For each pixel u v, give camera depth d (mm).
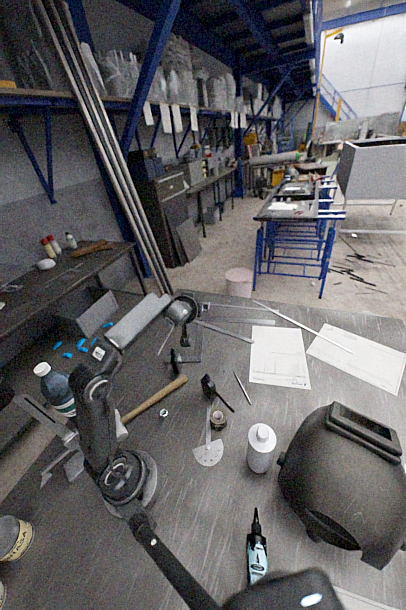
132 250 2200
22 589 447
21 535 486
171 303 428
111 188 2772
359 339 862
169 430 687
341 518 350
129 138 2324
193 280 3171
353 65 13155
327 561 430
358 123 9959
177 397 773
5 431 1444
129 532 507
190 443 649
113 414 385
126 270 3301
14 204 1871
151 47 1732
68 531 520
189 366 873
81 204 2458
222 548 467
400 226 3719
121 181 1988
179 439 662
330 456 397
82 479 608
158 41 1692
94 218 2645
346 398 689
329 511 360
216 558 456
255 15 3651
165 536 494
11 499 586
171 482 578
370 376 734
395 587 387
